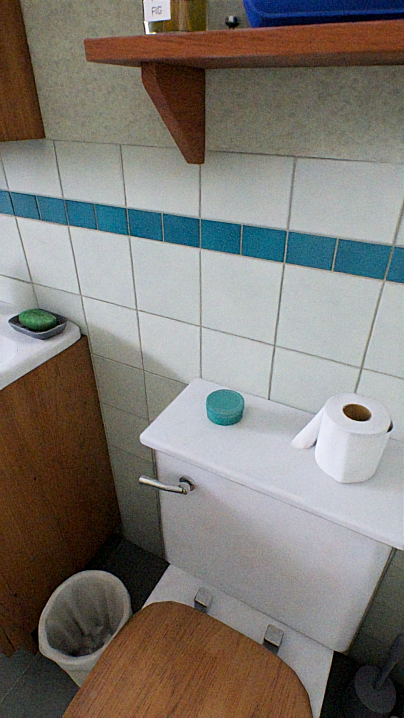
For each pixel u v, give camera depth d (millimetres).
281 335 701
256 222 623
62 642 1009
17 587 961
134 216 722
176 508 765
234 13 508
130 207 719
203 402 764
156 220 705
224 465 633
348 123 509
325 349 675
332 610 692
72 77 652
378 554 577
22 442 854
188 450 659
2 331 903
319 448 623
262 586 758
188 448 663
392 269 565
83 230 794
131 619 764
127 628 747
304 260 617
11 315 969
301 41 368
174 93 508
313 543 628
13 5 622
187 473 693
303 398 746
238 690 666
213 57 409
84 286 870
